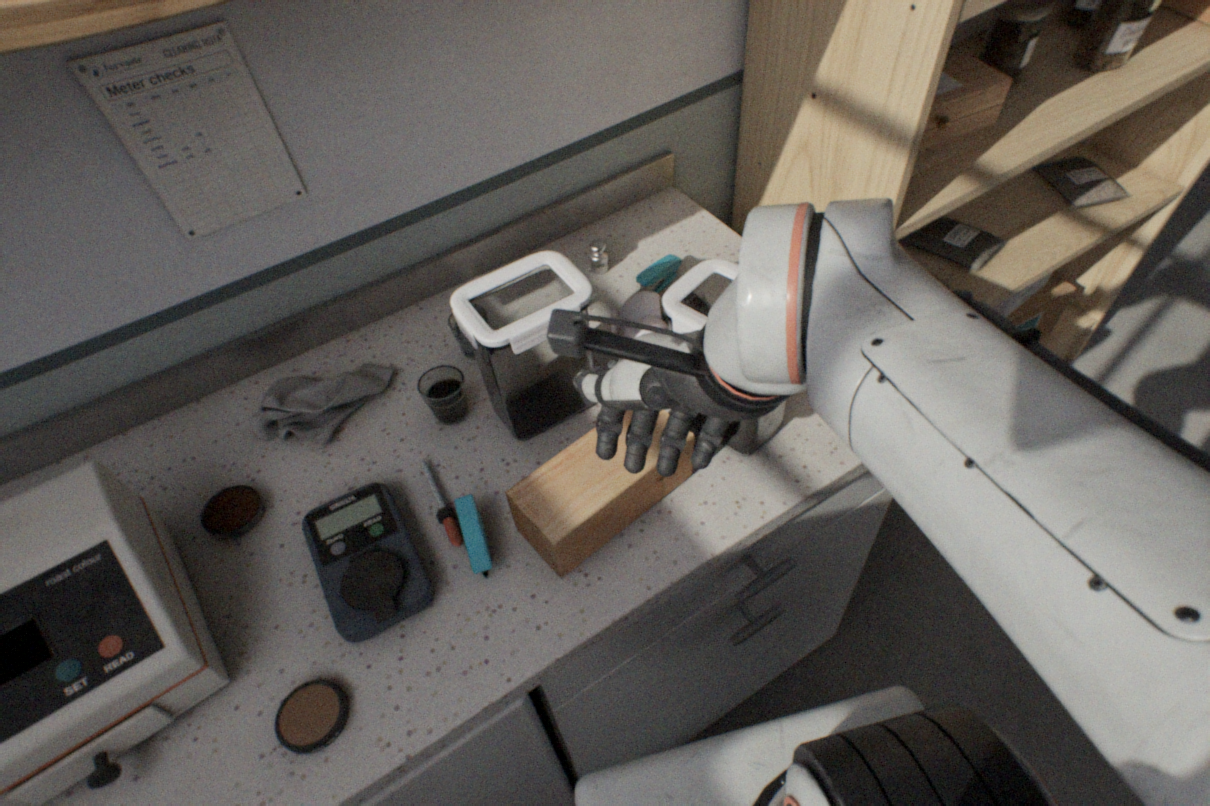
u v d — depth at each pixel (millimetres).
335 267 1044
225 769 733
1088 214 1655
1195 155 1643
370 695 766
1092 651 178
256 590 852
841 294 300
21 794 692
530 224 1161
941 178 1196
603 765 1227
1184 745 159
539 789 1039
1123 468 203
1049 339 1964
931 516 236
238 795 718
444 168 1037
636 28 1064
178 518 923
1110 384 2056
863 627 1684
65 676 691
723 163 1336
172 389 1014
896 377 256
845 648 1657
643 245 1186
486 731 797
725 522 858
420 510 901
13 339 884
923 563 1769
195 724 763
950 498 225
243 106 847
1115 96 1292
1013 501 207
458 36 933
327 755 733
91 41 749
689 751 607
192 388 1029
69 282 875
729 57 1190
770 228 332
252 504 910
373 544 842
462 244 1126
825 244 319
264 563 873
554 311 375
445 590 832
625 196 1234
